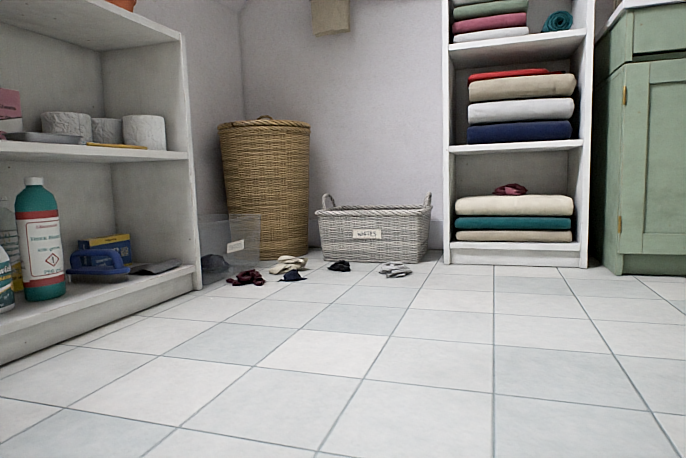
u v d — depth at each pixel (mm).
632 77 1273
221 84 1996
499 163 1819
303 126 1832
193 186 1319
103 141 1248
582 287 1247
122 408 656
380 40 1939
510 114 1512
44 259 966
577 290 1218
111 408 657
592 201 1684
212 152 1935
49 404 676
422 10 1871
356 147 2027
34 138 915
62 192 1240
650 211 1304
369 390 687
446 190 1581
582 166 1449
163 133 1257
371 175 2021
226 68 2032
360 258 1714
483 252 1586
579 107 1505
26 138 909
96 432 595
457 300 1159
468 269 1527
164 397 686
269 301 1206
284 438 567
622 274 1384
